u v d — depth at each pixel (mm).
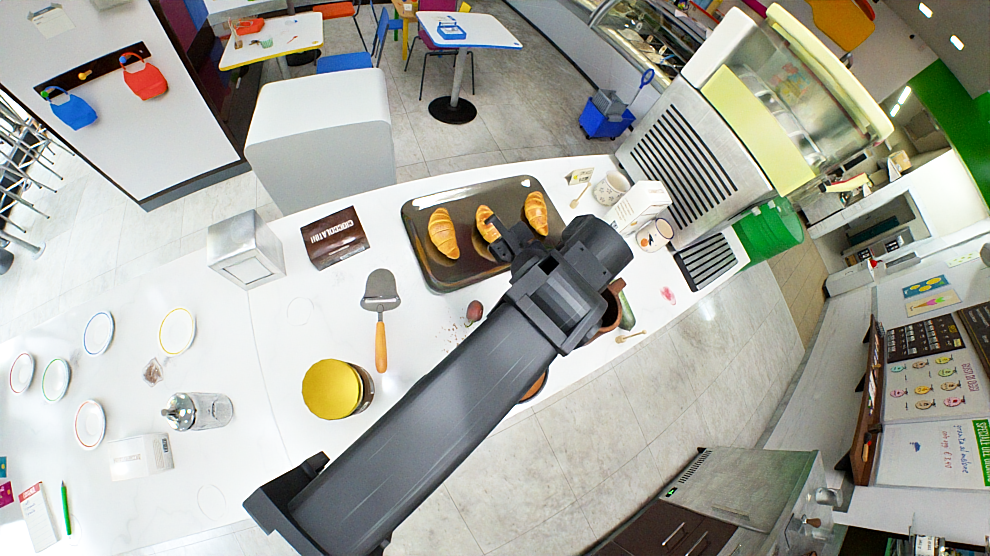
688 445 1667
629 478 1474
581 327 187
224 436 361
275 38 949
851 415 1312
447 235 602
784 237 1546
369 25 2300
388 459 127
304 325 492
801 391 2049
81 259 760
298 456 405
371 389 461
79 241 770
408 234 607
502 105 2272
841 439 1216
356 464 120
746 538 757
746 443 1835
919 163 2174
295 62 1790
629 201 687
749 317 2352
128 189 842
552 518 1277
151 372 331
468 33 1365
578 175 813
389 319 553
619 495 1419
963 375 675
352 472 118
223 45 1180
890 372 1270
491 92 2306
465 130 2027
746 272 2592
